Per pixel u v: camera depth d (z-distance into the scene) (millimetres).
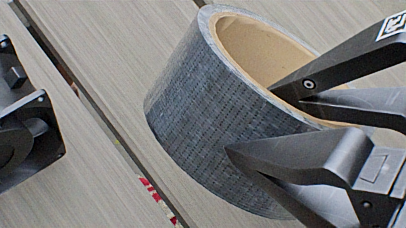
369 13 493
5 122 394
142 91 468
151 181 459
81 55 477
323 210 296
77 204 440
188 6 492
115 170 448
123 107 464
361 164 264
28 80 411
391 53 298
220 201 442
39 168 446
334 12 493
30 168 446
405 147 457
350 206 294
